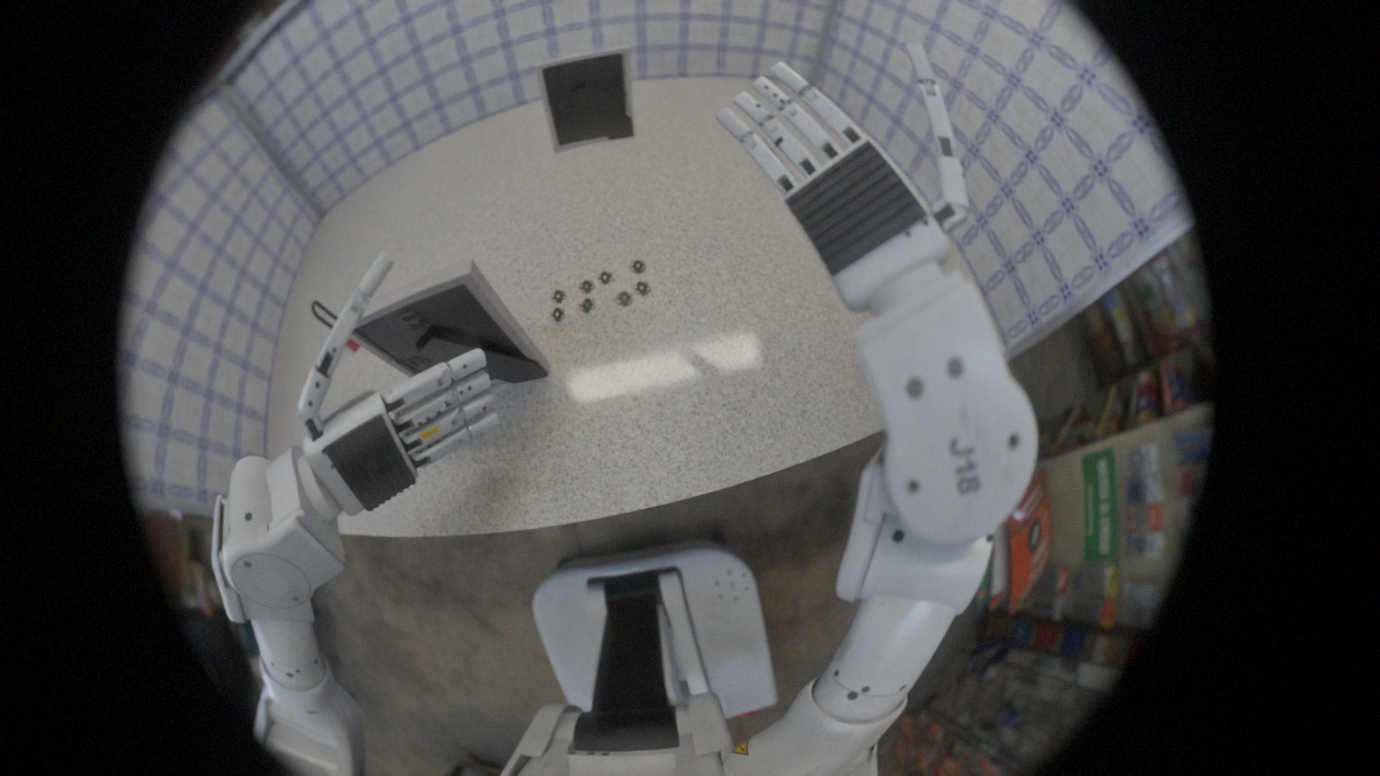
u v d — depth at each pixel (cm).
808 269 43.4
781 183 19.8
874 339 12.9
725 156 51.4
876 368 12.8
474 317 24.9
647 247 44.0
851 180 15.4
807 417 36.8
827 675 14.0
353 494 15.9
